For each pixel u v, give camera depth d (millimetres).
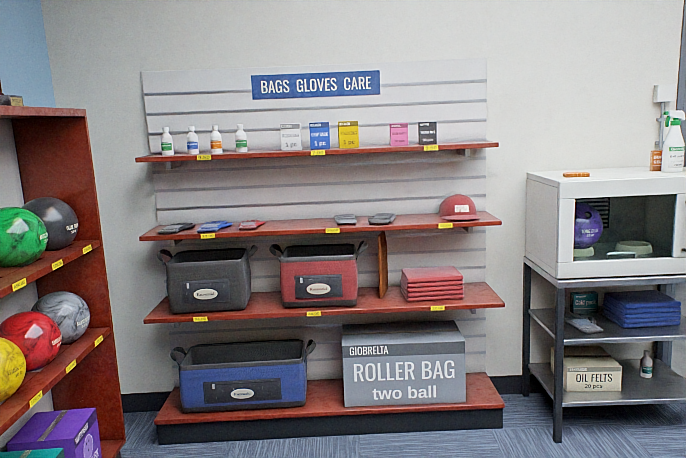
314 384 2987
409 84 2773
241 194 2858
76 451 2224
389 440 2707
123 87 2783
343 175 2849
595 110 2840
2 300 2250
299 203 2870
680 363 3398
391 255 2928
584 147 2872
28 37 2584
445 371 2709
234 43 2754
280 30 2747
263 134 2807
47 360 2118
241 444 2729
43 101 2682
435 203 2883
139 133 2824
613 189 2449
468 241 2921
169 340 3021
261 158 2828
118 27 2733
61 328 2299
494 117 2838
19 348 2041
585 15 2758
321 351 3017
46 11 2716
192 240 2897
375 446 2663
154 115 2780
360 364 2703
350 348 2688
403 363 2702
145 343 3022
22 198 2418
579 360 2764
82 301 2396
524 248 2962
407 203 2880
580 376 2704
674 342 3696
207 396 2719
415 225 2612
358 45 2765
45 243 2090
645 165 2894
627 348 3070
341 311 2619
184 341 2994
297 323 2986
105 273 2495
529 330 2999
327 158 2833
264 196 2862
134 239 2920
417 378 2715
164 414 2752
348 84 2767
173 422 2704
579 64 2799
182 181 2842
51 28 2730
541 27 2764
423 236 2913
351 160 2837
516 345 3058
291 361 2709
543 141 2863
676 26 2775
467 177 2860
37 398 1929
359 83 2767
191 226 2745
